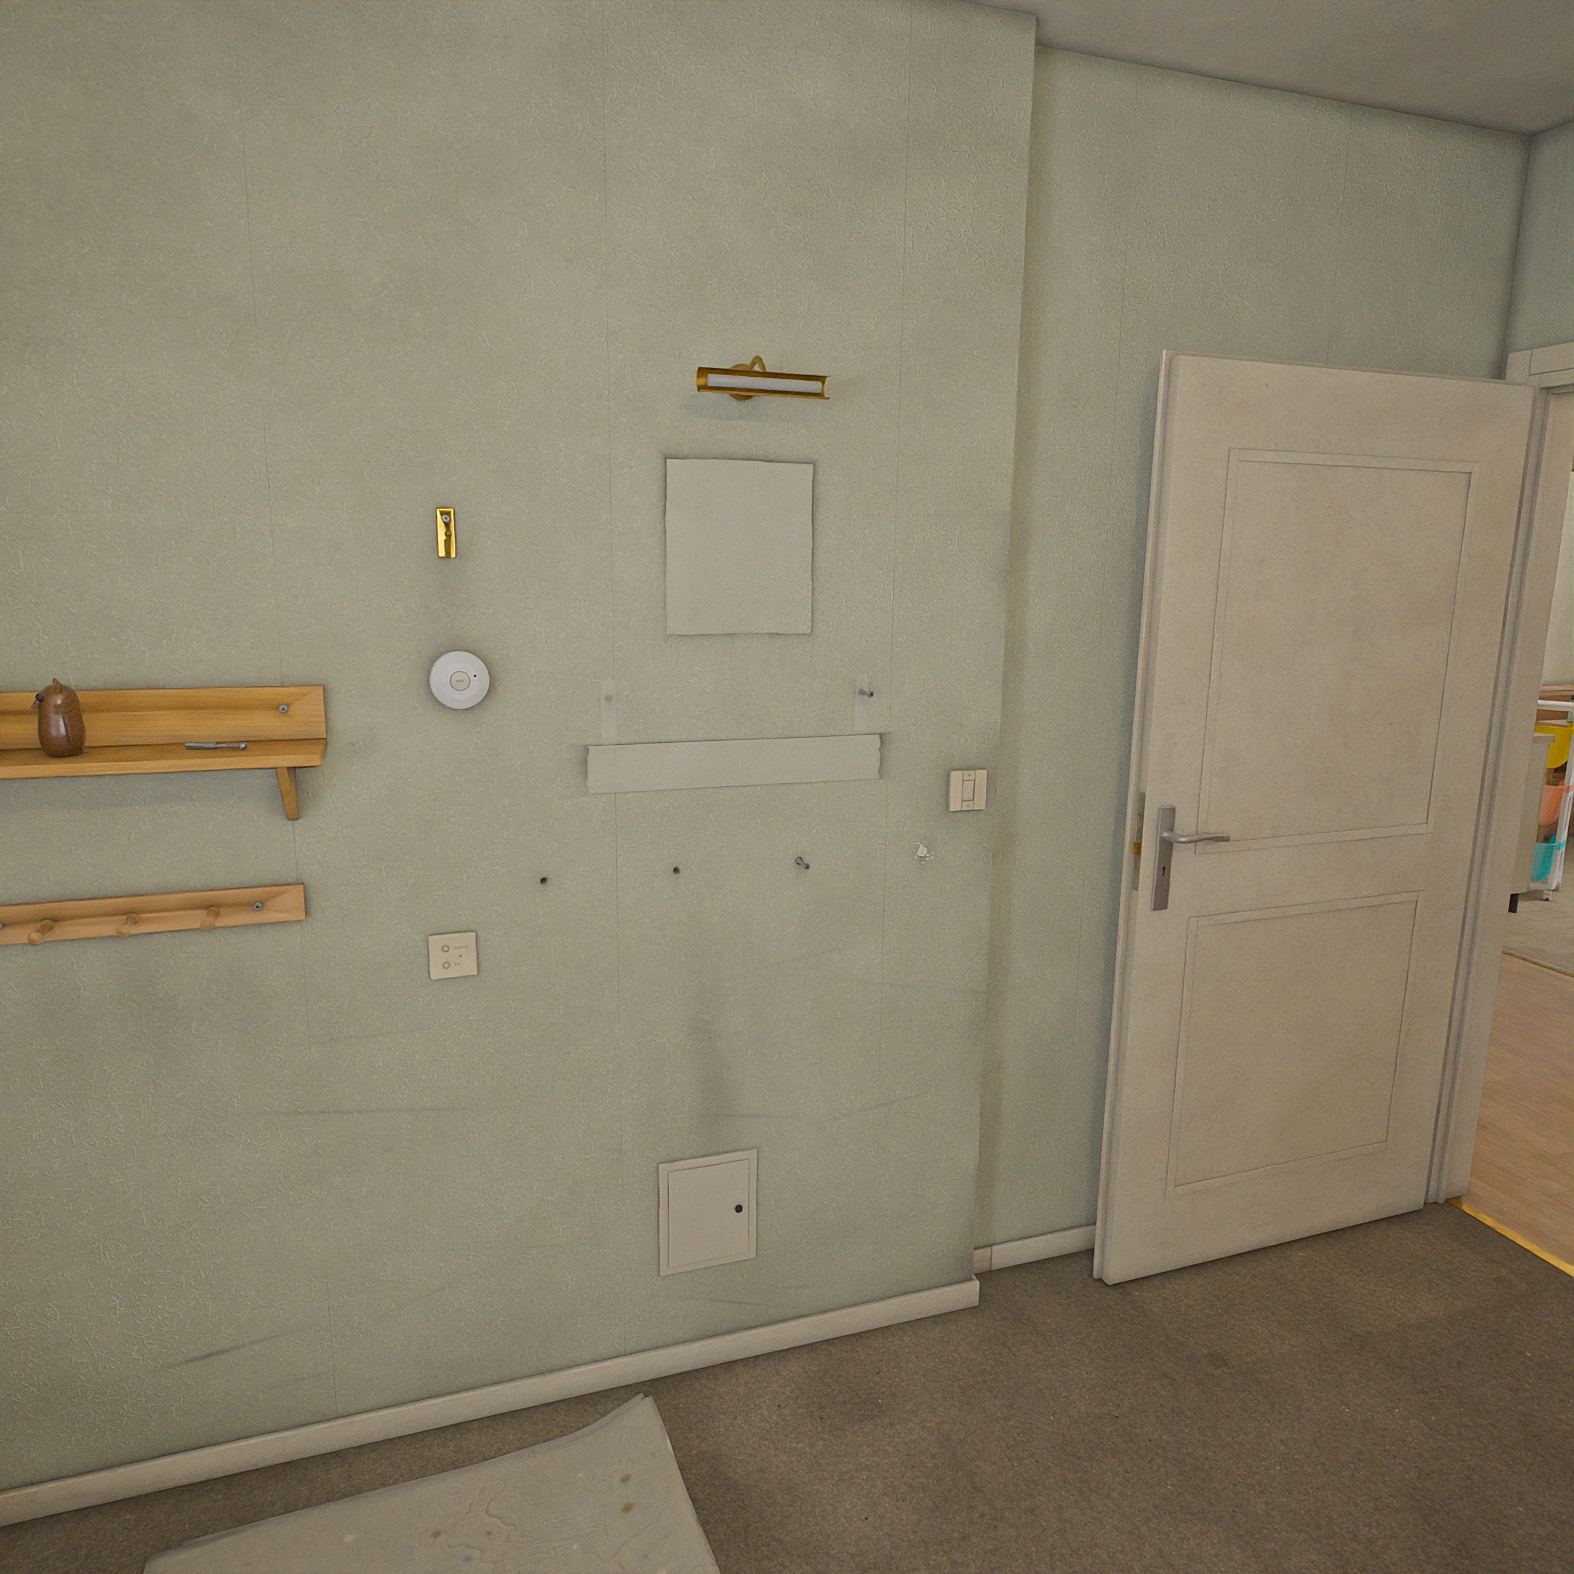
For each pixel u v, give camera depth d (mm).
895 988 2241
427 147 1696
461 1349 2081
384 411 1744
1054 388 2219
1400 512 2382
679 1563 1750
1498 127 2433
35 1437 1861
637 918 2036
